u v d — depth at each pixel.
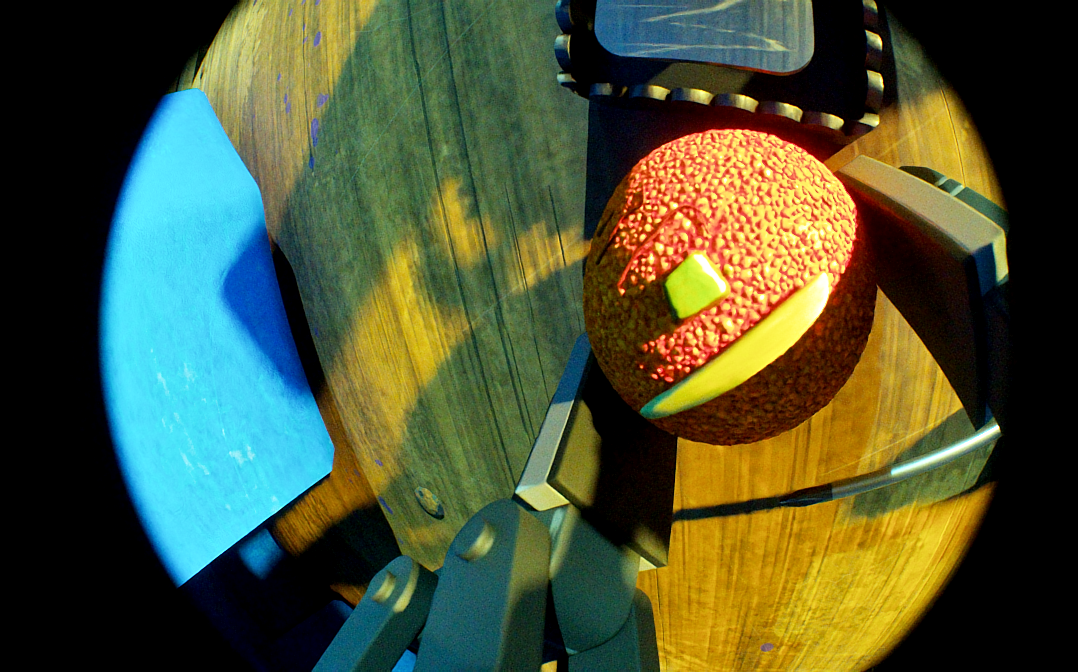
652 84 0.058
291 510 0.313
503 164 0.084
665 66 0.056
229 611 0.237
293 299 0.153
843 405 0.065
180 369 0.089
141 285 0.074
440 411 0.122
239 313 0.112
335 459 0.185
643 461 0.054
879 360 0.059
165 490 0.074
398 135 0.095
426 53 0.083
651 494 0.051
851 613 0.074
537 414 0.103
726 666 0.105
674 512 0.092
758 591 0.088
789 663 0.091
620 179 0.073
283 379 0.128
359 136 0.103
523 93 0.076
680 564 0.097
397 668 0.244
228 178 0.110
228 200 0.106
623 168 0.072
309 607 0.484
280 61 0.115
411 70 0.087
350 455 0.172
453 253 0.099
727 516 0.086
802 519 0.076
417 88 0.088
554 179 0.080
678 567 0.098
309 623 0.285
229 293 0.108
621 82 0.060
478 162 0.087
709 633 0.102
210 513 0.090
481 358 0.106
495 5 0.071
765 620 0.090
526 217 0.086
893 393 0.059
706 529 0.090
